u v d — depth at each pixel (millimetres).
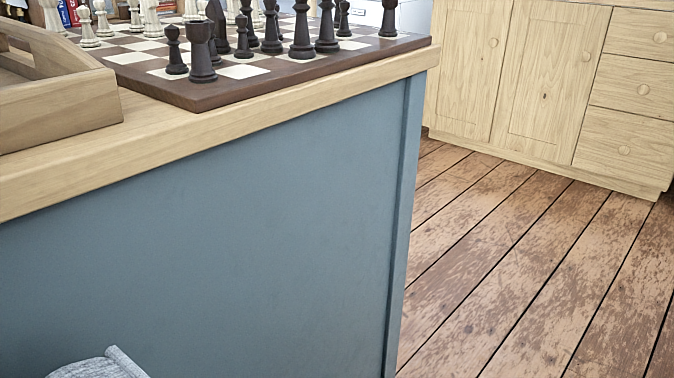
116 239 375
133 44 547
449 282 1415
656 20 1605
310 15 2336
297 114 462
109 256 375
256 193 479
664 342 1220
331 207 588
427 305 1327
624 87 1733
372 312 770
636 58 1679
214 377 519
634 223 1718
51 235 335
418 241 1597
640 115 1736
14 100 305
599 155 1867
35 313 344
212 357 506
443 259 1512
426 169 2077
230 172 444
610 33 1701
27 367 352
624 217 1753
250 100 417
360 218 649
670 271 1477
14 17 2354
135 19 603
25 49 556
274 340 584
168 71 438
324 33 521
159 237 406
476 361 1157
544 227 1685
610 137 1820
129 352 420
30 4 2186
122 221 374
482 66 2044
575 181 2000
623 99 1748
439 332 1238
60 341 366
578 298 1362
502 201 1851
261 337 562
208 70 417
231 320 511
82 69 356
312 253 588
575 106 1859
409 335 1228
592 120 1839
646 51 1653
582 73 1803
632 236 1644
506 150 2163
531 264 1497
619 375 1127
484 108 2096
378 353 840
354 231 648
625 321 1284
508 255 1537
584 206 1819
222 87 407
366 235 677
